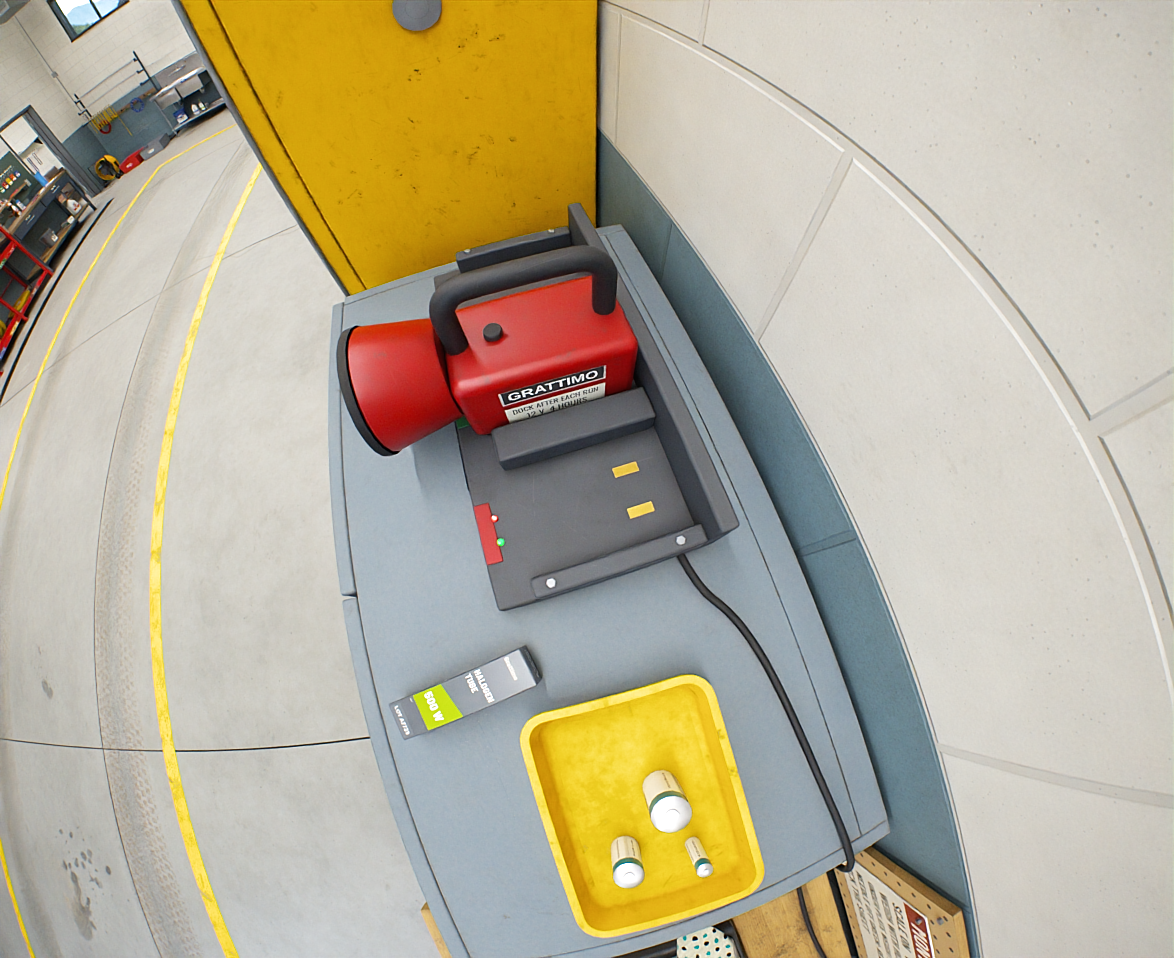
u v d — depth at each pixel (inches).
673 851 10.34
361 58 13.16
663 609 14.28
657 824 9.18
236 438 65.62
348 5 10.68
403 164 19.26
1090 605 4.23
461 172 21.11
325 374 71.28
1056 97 2.76
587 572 12.99
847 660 13.09
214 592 53.23
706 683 11.96
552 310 14.21
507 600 13.69
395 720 11.27
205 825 35.59
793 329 12.08
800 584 14.52
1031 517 5.54
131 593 51.36
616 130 19.45
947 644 8.12
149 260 96.47
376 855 38.13
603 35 15.85
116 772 35.74
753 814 10.91
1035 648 5.44
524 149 21.04
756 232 12.09
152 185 130.18
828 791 10.74
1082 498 4.40
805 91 7.55
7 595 45.63
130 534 56.33
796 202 9.78
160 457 63.76
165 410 68.75
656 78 13.54
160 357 75.69
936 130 5.07
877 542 10.60
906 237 6.89
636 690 11.92
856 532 11.53
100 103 117.92
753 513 15.75
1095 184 2.86
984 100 3.89
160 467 62.78
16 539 52.43
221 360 73.99
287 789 41.04
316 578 55.45
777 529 15.45
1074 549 4.61
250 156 122.90
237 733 43.78
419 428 13.46
